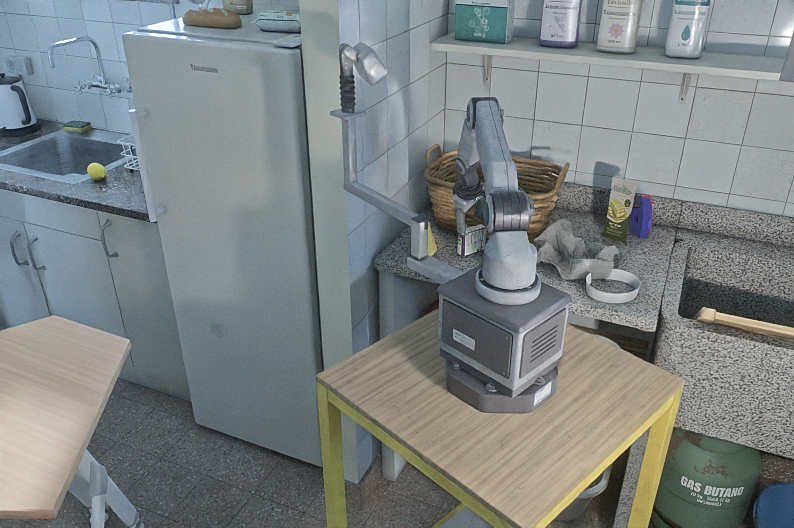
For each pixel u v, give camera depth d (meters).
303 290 2.012
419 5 1.907
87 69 2.845
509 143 2.224
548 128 2.148
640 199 1.999
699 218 2.047
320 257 1.849
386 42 1.763
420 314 2.240
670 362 1.685
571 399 1.354
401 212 1.413
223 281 2.137
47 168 2.858
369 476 2.265
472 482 1.166
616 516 2.007
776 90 1.843
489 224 1.269
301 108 1.767
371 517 2.219
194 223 2.076
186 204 2.054
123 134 2.874
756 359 1.585
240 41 1.795
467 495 1.169
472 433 1.271
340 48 1.414
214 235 2.063
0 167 2.541
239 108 1.813
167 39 1.814
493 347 1.261
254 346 2.213
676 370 1.686
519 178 2.163
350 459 2.173
